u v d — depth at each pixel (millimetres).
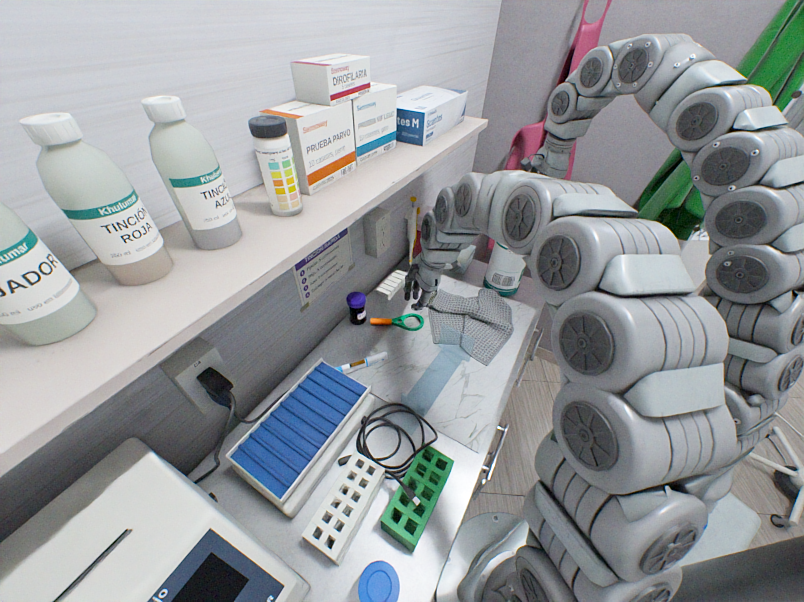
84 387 257
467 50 1018
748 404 485
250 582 384
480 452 666
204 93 419
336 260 813
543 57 1134
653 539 245
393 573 469
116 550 329
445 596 1137
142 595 308
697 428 242
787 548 356
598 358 253
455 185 505
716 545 587
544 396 1770
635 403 234
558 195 313
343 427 648
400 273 1057
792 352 450
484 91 1273
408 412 709
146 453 400
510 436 1605
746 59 829
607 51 541
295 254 401
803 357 463
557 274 292
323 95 476
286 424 611
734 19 882
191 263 377
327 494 552
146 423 520
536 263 316
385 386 771
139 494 366
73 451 439
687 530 253
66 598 303
